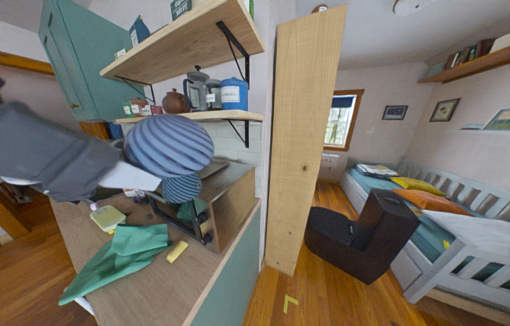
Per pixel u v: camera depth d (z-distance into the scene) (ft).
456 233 2.357
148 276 0.988
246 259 1.935
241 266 1.741
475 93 3.744
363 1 2.737
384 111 6.145
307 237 3.658
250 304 2.537
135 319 0.742
